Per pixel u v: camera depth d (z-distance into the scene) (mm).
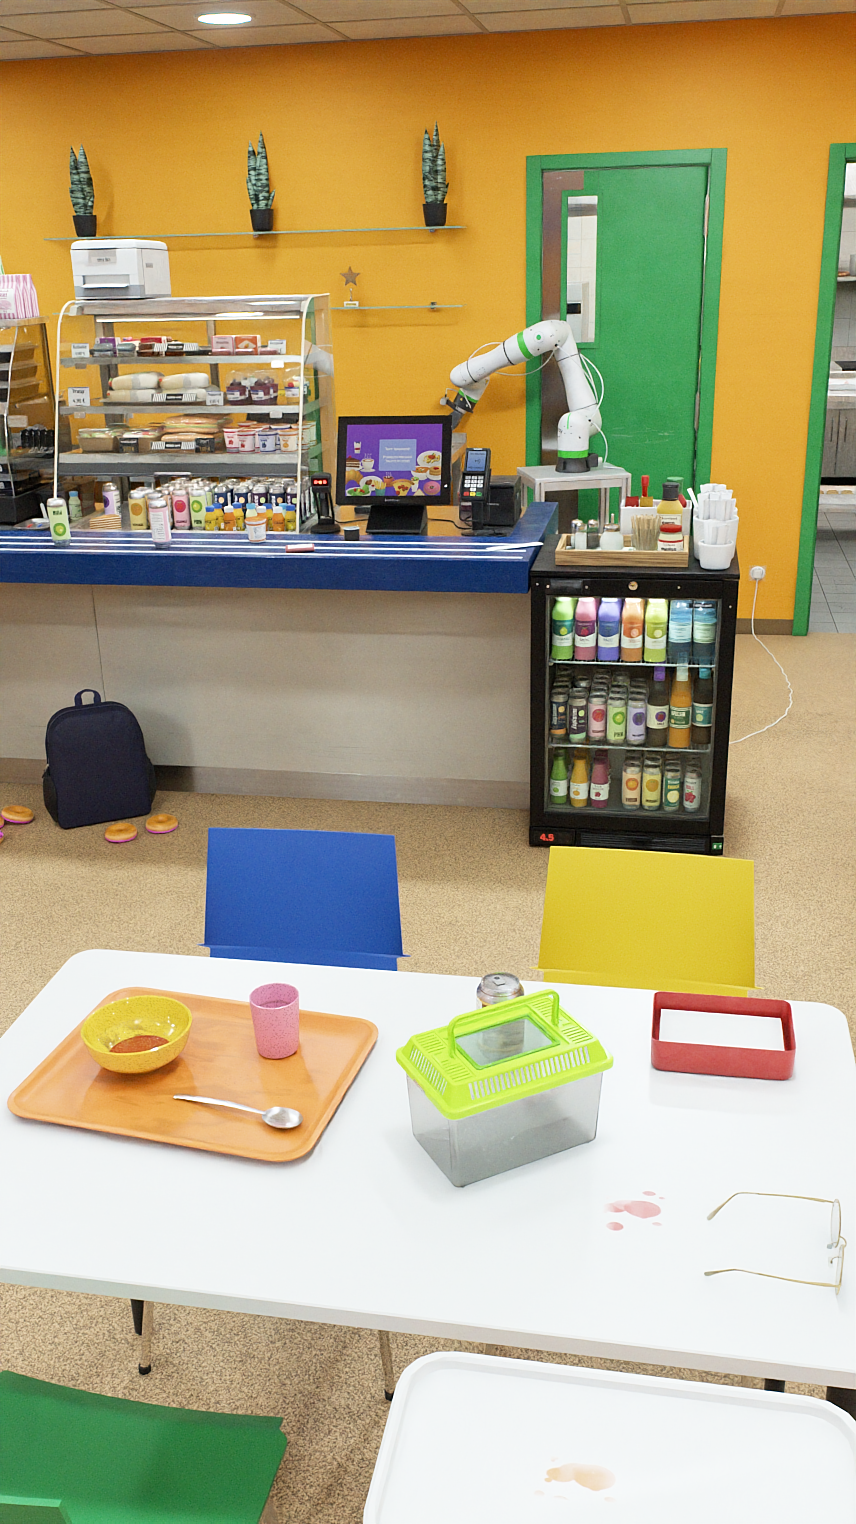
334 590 4354
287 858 2395
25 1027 1945
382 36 5718
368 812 4517
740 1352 1345
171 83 6001
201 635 4501
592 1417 1262
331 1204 1568
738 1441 1232
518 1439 1241
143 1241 1518
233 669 4524
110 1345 2342
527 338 5751
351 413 6389
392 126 5894
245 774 4660
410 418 4374
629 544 4104
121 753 4413
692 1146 1651
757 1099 1738
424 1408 1277
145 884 4047
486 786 4505
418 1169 1624
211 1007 1969
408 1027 1919
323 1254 1491
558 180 5858
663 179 5780
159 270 4699
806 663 5957
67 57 6039
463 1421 1261
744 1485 1189
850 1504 1168
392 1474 1207
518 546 4048
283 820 4472
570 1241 1500
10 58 6057
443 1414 1269
